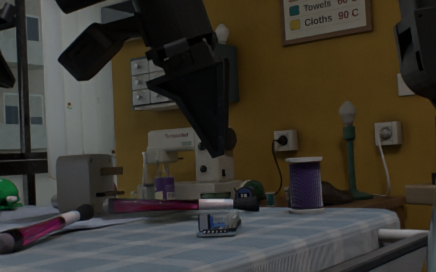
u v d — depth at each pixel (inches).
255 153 99.62
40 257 13.13
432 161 82.24
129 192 117.24
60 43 155.55
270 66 97.95
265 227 16.30
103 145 167.84
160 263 11.52
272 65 97.72
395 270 11.64
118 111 119.19
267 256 12.81
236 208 20.94
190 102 19.16
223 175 88.88
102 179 23.84
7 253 14.03
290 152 95.62
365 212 18.77
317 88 92.80
